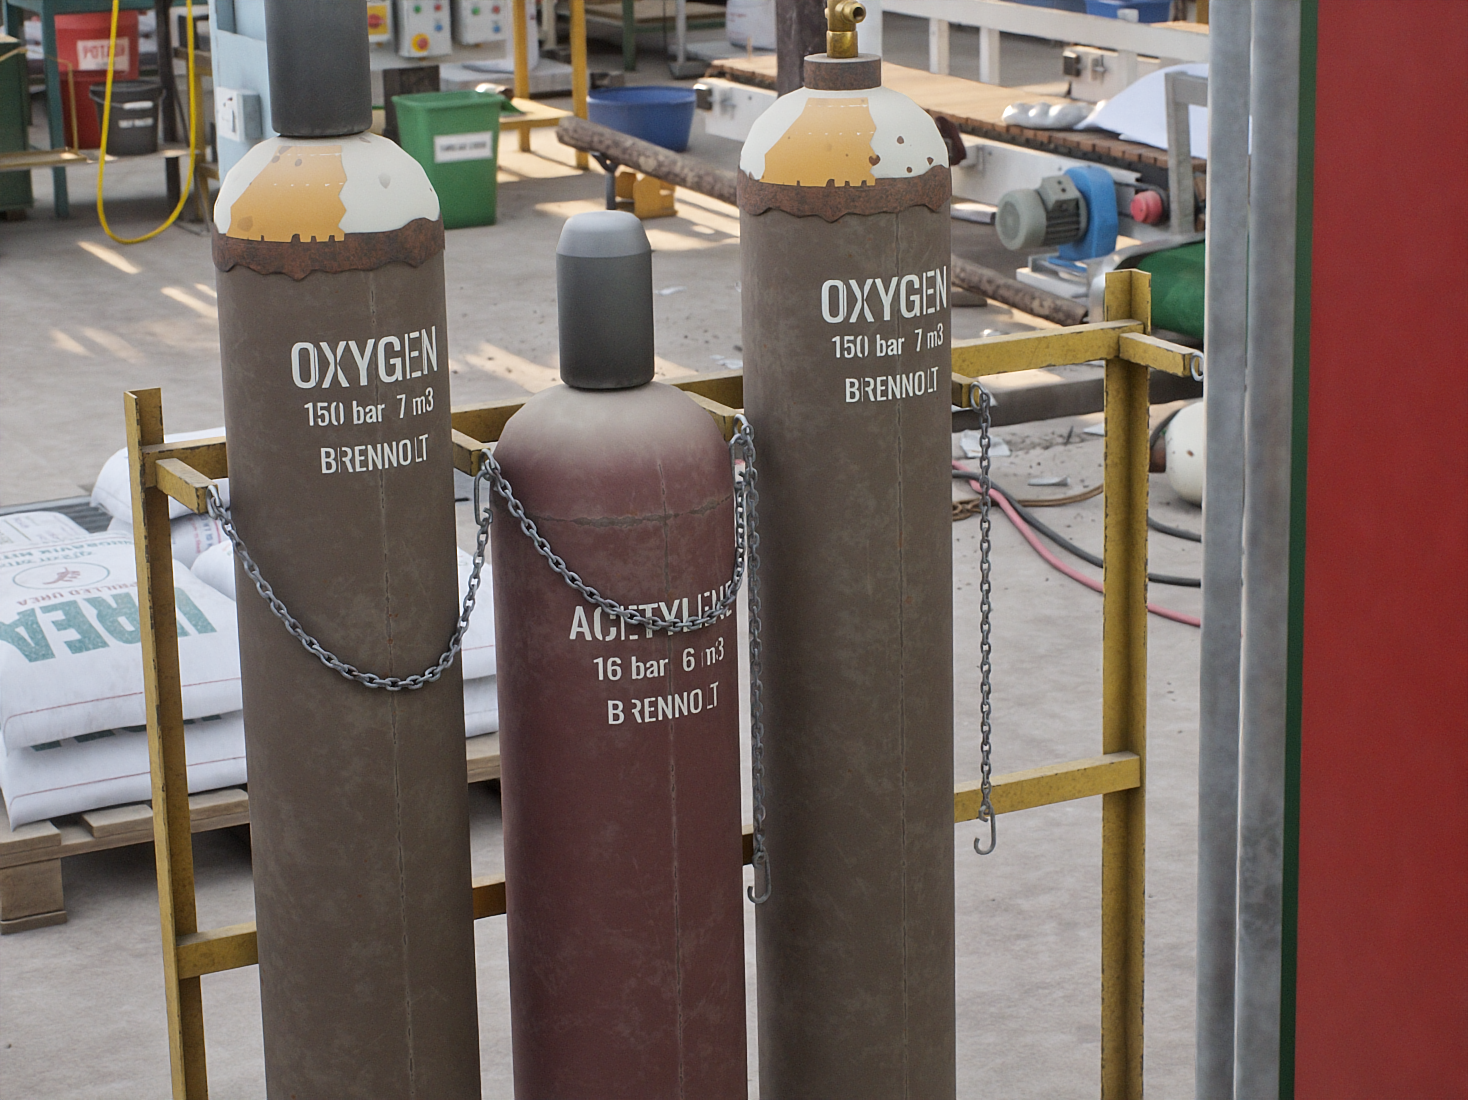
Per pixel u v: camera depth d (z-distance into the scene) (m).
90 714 5.123
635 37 16.351
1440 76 1.830
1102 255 9.290
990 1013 4.708
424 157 11.005
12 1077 4.573
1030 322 9.403
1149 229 9.255
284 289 3.363
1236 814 2.419
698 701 3.618
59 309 9.905
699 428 3.590
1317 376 1.967
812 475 3.699
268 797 3.533
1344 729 1.989
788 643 3.766
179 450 3.565
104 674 5.144
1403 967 1.968
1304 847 2.044
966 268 9.449
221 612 5.264
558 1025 3.699
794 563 3.735
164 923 3.697
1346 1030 2.029
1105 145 9.455
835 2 3.660
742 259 3.723
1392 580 1.926
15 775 5.108
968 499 7.420
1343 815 2.001
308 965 3.554
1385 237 1.891
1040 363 4.038
